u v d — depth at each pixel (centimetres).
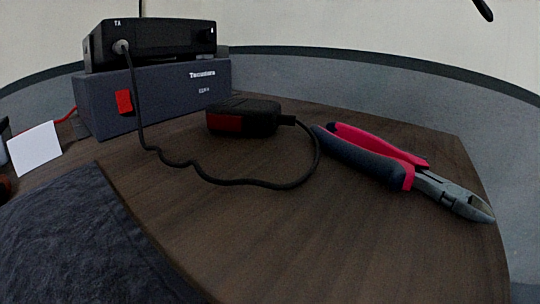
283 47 39.8
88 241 7.5
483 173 26.2
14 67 15.4
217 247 9.3
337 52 34.5
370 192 13.8
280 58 41.0
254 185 13.0
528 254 21.0
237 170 15.8
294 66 39.9
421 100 29.4
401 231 10.3
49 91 24.1
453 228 10.1
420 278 7.5
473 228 9.8
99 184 11.9
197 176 14.7
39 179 11.3
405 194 13.5
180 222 10.5
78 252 6.7
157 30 21.2
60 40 23.1
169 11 41.0
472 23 20.8
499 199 25.1
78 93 21.5
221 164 16.5
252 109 20.9
